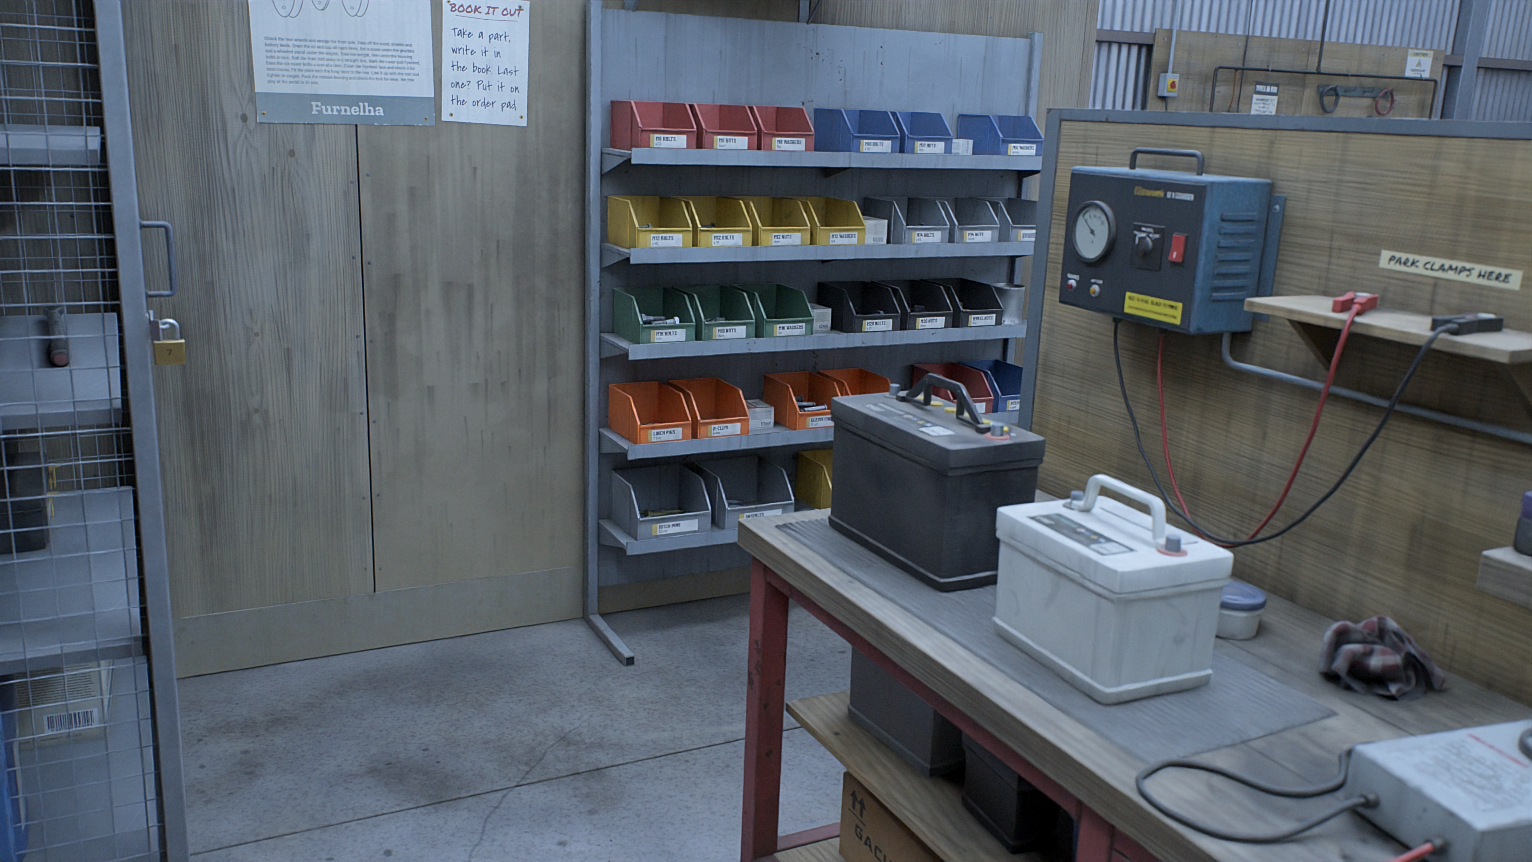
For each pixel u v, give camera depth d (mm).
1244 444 1895
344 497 3187
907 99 3604
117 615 2207
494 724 2951
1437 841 1166
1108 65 7539
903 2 3561
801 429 3448
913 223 3653
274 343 3025
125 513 2721
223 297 2950
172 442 2976
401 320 3145
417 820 2554
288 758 2769
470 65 3073
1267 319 1835
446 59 3045
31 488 2514
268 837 2480
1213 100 7708
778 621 2099
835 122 3378
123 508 2752
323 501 3166
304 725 2913
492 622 3446
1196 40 7622
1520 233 1501
